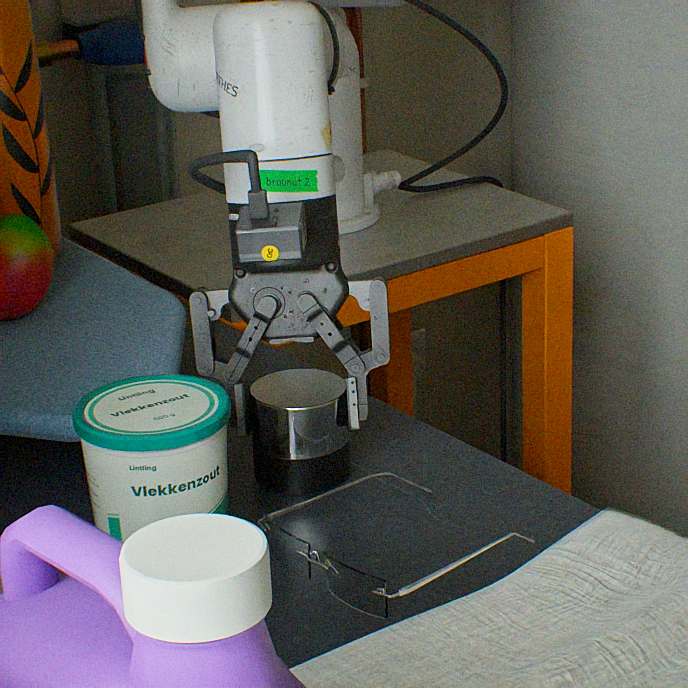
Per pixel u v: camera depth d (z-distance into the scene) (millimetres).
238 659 581
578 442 2519
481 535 1142
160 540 590
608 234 2369
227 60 1143
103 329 1374
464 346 2791
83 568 625
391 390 2072
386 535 1147
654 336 2393
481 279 1718
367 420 1317
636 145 2301
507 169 2737
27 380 1285
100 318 1397
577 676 933
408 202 1815
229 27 1137
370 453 1264
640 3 2229
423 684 979
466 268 1702
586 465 2523
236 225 1098
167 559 578
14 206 1490
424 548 1129
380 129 2557
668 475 2467
